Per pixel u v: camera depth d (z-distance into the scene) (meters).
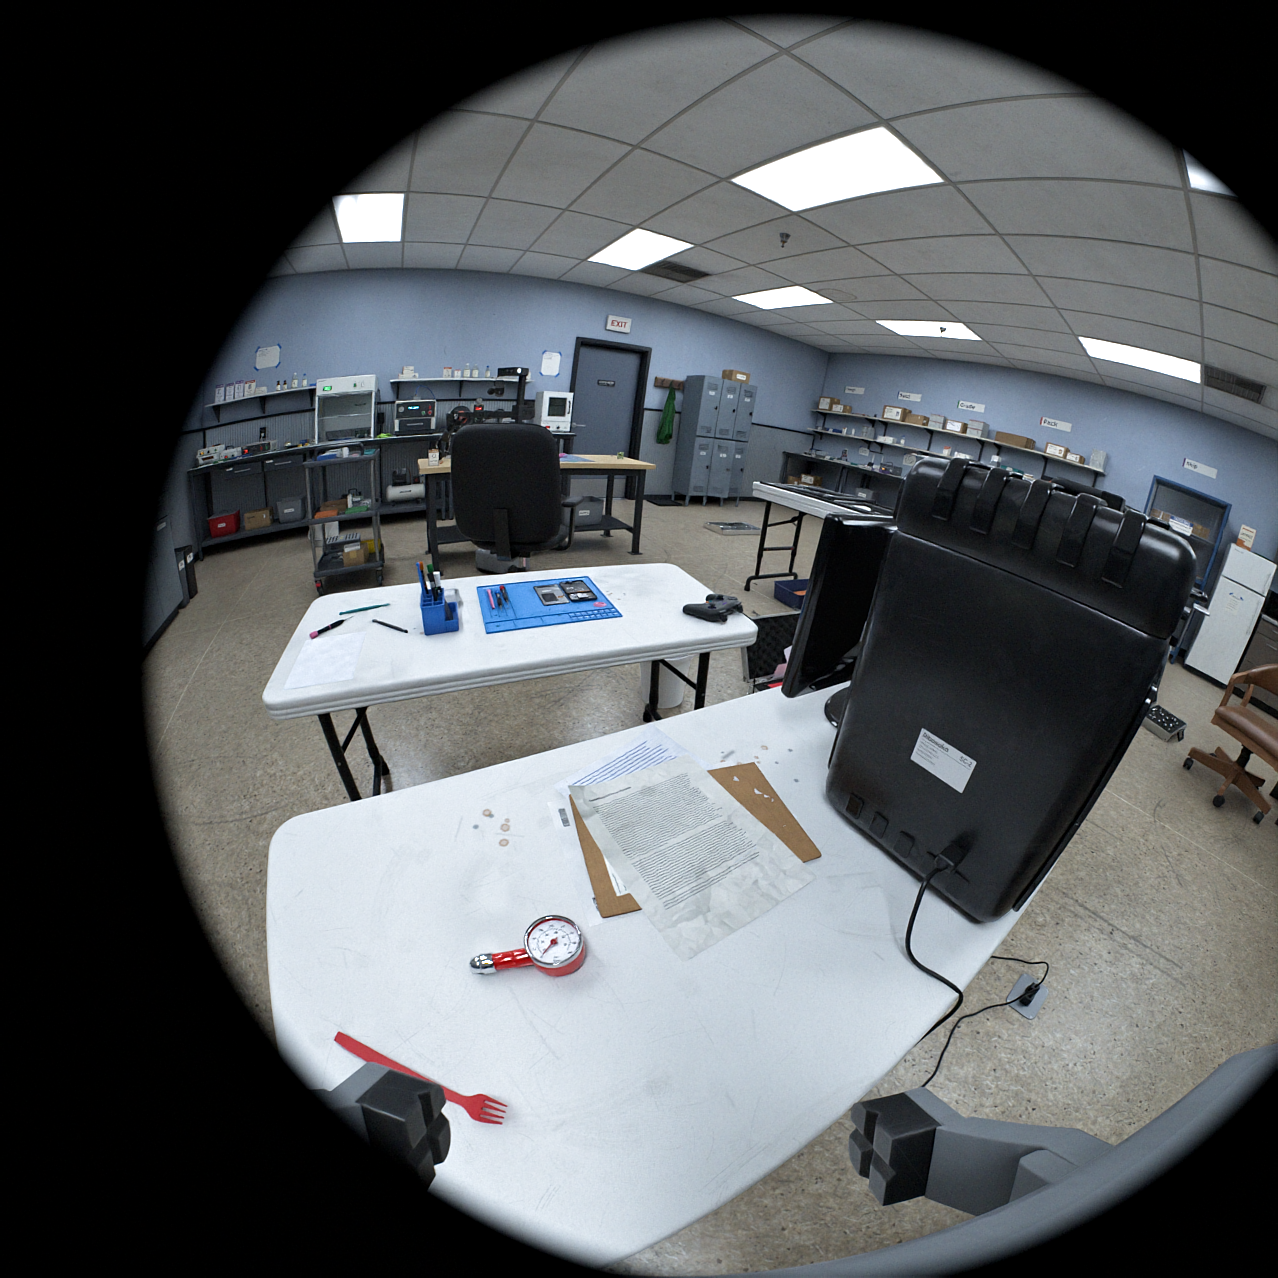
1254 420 2.930
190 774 0.804
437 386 3.817
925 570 0.488
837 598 0.729
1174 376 3.074
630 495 6.119
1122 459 4.471
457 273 3.291
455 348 3.741
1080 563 0.366
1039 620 0.405
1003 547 0.419
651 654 1.091
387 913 0.370
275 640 1.648
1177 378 3.092
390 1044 0.249
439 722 1.528
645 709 1.803
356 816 0.463
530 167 1.632
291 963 0.258
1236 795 1.944
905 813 0.564
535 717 1.700
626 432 5.764
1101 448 4.624
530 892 0.464
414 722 1.486
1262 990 0.836
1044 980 1.012
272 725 1.189
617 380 5.319
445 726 1.518
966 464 0.435
